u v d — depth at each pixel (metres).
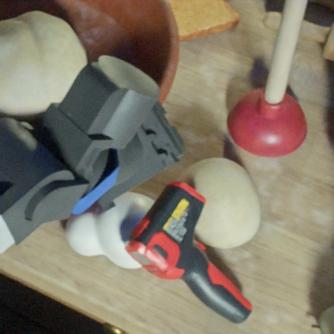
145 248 0.938
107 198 0.795
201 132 1.141
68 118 0.666
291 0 0.936
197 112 1.161
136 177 0.778
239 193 1.005
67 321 1.672
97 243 1.013
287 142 1.097
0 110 1.143
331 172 1.090
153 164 0.768
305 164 1.100
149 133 0.773
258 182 1.090
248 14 1.256
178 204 0.963
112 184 0.729
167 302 1.005
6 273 1.235
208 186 1.009
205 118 1.154
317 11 1.248
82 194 0.664
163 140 0.767
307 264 1.020
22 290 1.717
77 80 0.662
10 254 1.058
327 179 1.085
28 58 1.129
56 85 1.131
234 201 1.000
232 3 1.271
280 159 1.107
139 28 1.204
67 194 0.646
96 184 0.694
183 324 0.988
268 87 1.065
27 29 1.163
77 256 1.049
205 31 1.227
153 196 1.090
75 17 1.263
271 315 0.987
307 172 1.093
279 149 1.101
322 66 1.189
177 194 0.965
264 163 1.105
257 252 1.033
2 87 1.129
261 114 1.101
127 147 0.744
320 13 1.246
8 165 0.630
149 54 1.171
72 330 1.660
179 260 0.946
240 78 1.189
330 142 1.116
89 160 0.679
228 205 0.998
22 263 1.050
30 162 0.629
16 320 1.681
